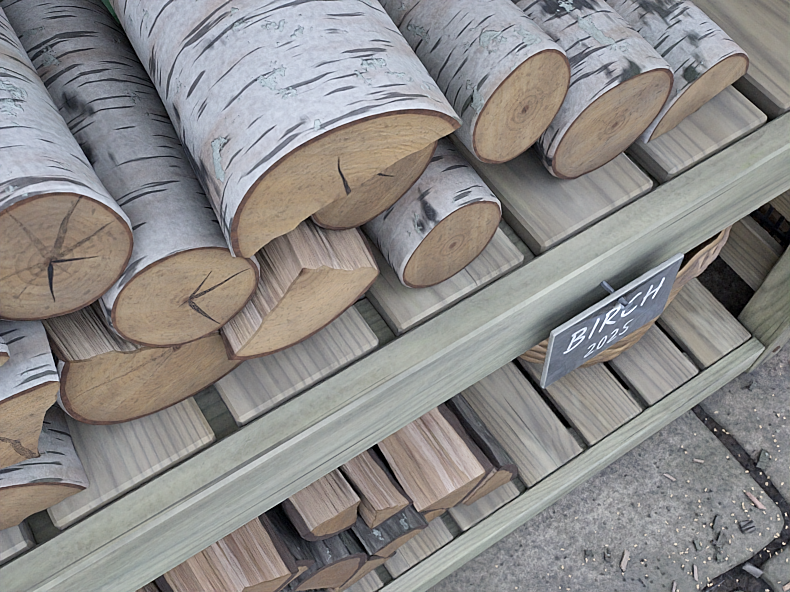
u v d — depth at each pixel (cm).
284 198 37.3
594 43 53.1
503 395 127.1
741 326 133.4
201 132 38.1
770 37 66.9
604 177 59.5
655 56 53.6
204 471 48.8
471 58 46.7
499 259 55.9
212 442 50.0
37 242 34.6
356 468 98.6
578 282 57.4
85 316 43.6
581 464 122.1
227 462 49.1
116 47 46.6
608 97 52.2
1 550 46.0
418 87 37.1
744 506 129.1
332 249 47.1
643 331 123.5
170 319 42.8
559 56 47.0
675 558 125.0
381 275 55.2
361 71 36.5
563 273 55.9
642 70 52.1
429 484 108.5
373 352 52.9
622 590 122.7
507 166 59.9
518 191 58.8
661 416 126.0
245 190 35.5
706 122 62.2
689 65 58.3
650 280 60.1
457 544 116.1
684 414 136.7
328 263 45.4
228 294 43.7
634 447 133.7
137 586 53.0
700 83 58.7
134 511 47.6
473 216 50.7
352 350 52.4
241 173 35.6
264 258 45.7
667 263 60.2
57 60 44.4
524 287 55.3
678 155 60.6
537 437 123.7
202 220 40.6
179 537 50.8
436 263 52.3
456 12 48.2
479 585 122.8
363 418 53.4
